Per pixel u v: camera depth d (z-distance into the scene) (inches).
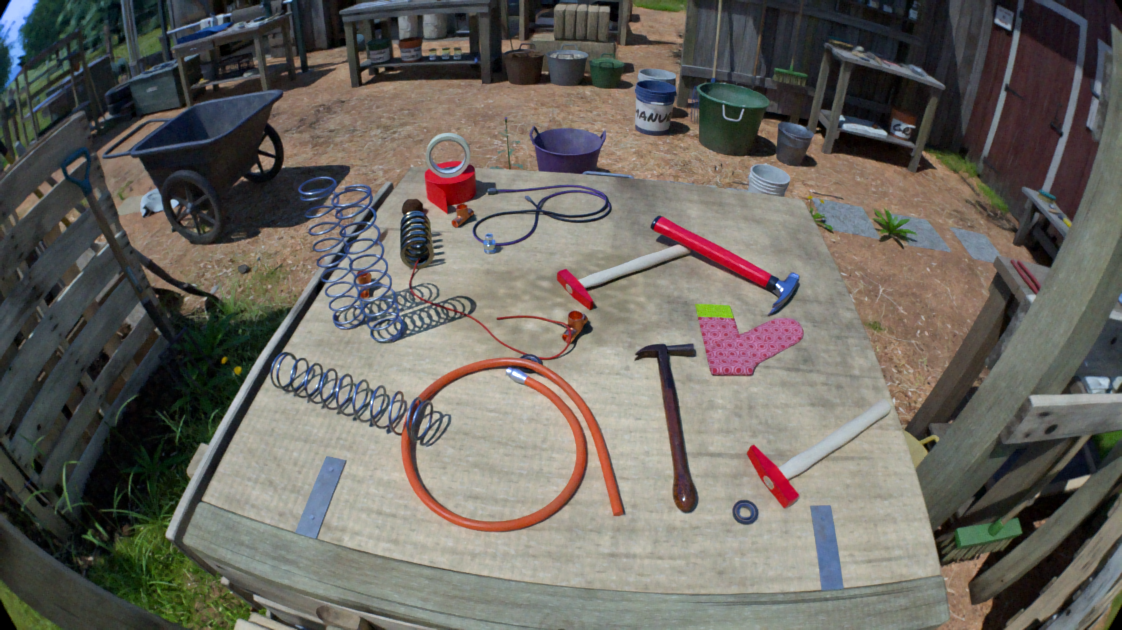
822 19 140.65
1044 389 18.59
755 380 29.98
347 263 37.89
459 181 43.24
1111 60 9.83
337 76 205.99
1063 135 99.24
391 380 29.38
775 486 23.69
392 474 24.65
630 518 23.31
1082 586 23.26
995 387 22.02
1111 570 18.79
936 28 135.96
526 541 22.32
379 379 29.39
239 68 188.77
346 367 29.96
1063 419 18.90
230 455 24.42
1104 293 14.22
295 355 30.49
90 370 62.27
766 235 42.24
